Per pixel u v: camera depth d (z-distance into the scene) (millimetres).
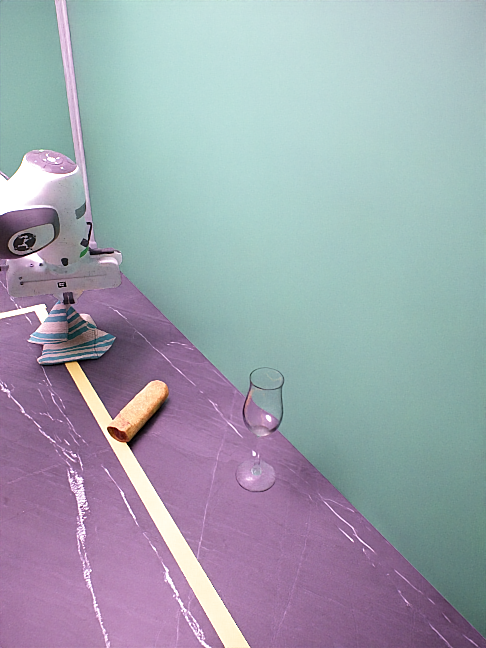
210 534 589
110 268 835
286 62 526
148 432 736
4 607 498
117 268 843
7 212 610
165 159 845
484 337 411
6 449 686
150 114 848
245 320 755
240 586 535
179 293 951
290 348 669
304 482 671
